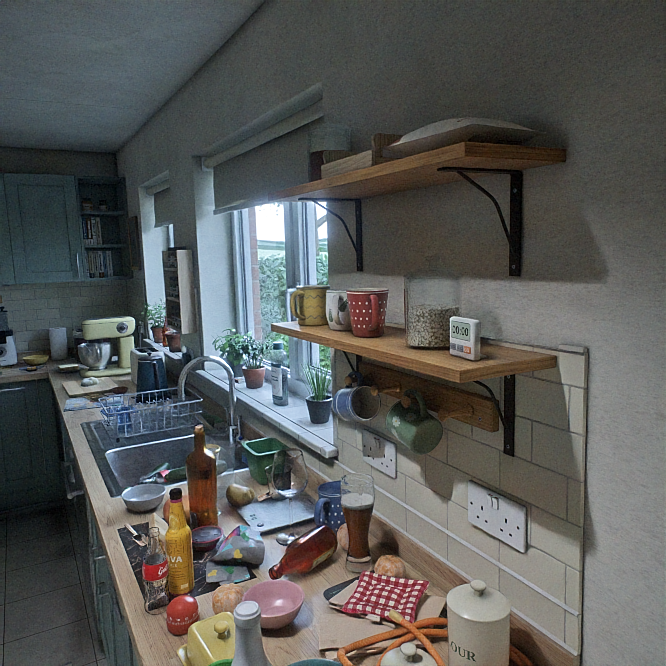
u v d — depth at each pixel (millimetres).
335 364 1620
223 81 2226
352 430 1572
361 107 1403
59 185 3998
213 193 2762
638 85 800
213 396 2717
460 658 984
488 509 1112
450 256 1168
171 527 1259
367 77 1369
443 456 1233
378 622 1140
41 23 1969
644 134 798
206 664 985
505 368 895
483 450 1122
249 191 2324
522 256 1004
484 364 889
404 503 1381
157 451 2318
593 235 879
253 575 1342
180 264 2789
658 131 781
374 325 1149
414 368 950
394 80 1278
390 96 1297
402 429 1178
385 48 1297
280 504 1670
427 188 1212
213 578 1314
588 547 942
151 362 2918
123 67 2433
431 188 1201
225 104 2231
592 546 935
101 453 2200
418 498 1329
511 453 1051
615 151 837
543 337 980
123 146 4138
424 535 1322
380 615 1136
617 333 859
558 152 897
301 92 1672
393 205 1324
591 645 957
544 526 1006
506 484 1077
